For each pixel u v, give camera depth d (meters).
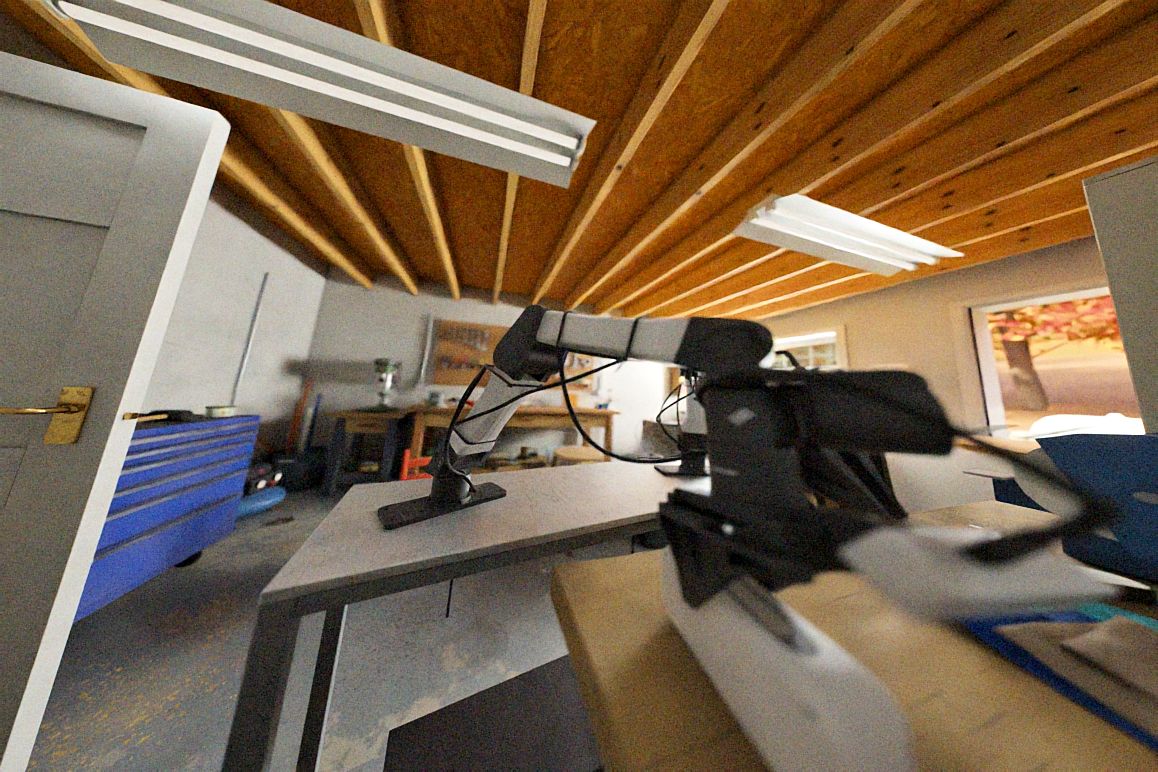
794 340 2.764
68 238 0.564
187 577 1.088
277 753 0.591
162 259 0.597
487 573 1.192
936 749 0.145
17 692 0.470
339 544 0.326
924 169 1.054
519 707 0.499
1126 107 0.897
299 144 1.008
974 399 1.665
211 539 1.159
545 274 2.256
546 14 0.754
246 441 1.254
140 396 0.582
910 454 0.152
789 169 1.172
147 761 0.570
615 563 0.290
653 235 1.481
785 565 0.126
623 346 0.267
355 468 2.058
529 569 1.231
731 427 0.193
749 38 0.784
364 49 0.613
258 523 1.511
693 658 0.189
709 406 0.216
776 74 0.856
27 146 0.560
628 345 0.259
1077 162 0.964
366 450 2.401
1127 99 0.892
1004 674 0.188
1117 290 0.501
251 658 0.241
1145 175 0.490
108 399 0.546
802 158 1.125
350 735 0.627
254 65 0.647
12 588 0.481
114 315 0.562
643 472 0.683
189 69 0.668
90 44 0.733
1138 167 0.496
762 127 0.881
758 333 0.190
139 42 0.626
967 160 0.957
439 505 0.419
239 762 0.232
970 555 0.094
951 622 0.231
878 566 0.098
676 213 1.293
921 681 0.180
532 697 0.516
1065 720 0.161
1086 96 0.769
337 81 0.696
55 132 0.576
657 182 1.332
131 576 0.891
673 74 0.734
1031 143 1.053
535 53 0.702
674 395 3.446
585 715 0.492
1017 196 1.284
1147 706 0.163
